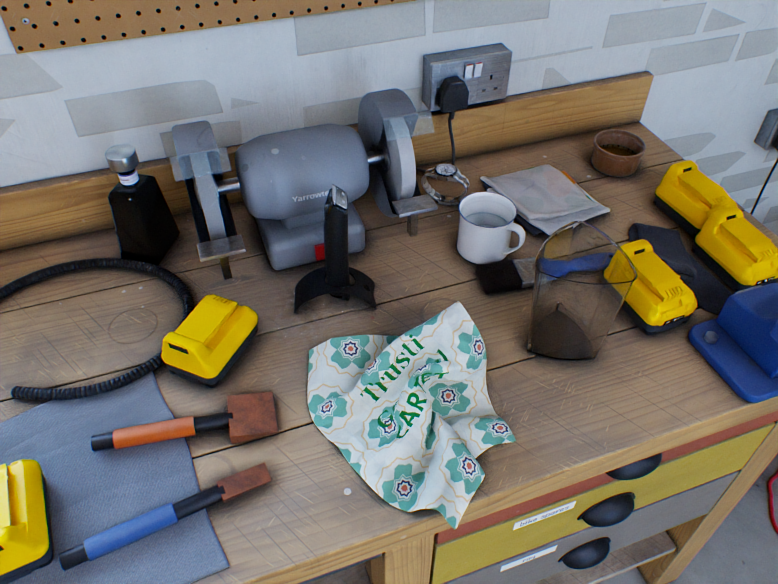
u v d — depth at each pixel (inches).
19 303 36.60
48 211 39.02
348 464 29.59
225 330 32.67
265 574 26.05
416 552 33.92
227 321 33.10
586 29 45.08
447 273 38.70
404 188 37.35
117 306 36.49
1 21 32.47
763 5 49.25
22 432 30.55
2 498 25.43
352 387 32.38
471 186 45.03
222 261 34.90
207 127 33.94
